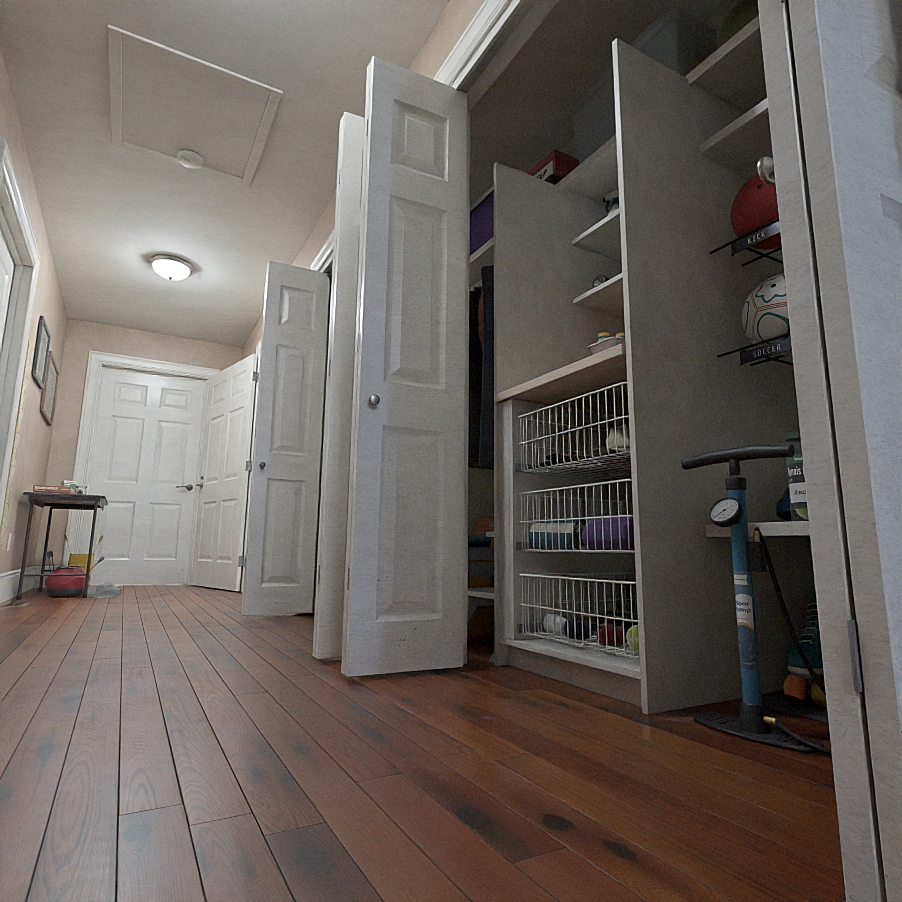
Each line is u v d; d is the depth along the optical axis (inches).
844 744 20.30
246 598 119.59
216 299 193.86
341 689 60.15
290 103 107.82
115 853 27.66
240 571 186.68
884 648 19.52
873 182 23.63
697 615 57.15
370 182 74.05
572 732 46.86
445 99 81.44
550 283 87.49
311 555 126.74
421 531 69.78
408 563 68.42
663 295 62.02
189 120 112.11
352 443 69.47
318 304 136.48
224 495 201.40
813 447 22.21
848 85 23.97
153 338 224.05
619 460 64.49
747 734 45.72
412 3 87.75
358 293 73.02
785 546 65.84
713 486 61.29
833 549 21.25
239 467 195.16
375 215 73.63
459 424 74.28
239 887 25.00
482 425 88.09
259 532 122.72
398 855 27.77
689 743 44.54
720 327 66.10
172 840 28.93
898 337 22.59
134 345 220.42
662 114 66.84
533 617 72.89
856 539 20.61
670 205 64.99
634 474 56.29
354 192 85.78
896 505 20.71
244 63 99.02
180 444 226.21
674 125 67.66
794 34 24.58
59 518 200.71
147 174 128.96
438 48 89.03
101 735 44.75
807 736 46.56
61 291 189.16
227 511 197.95
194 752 41.30
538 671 68.47
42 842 28.77
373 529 67.08
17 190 114.68
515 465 74.90
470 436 97.08
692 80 69.86
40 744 42.55
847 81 23.99
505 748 42.91
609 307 90.31
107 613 124.35
